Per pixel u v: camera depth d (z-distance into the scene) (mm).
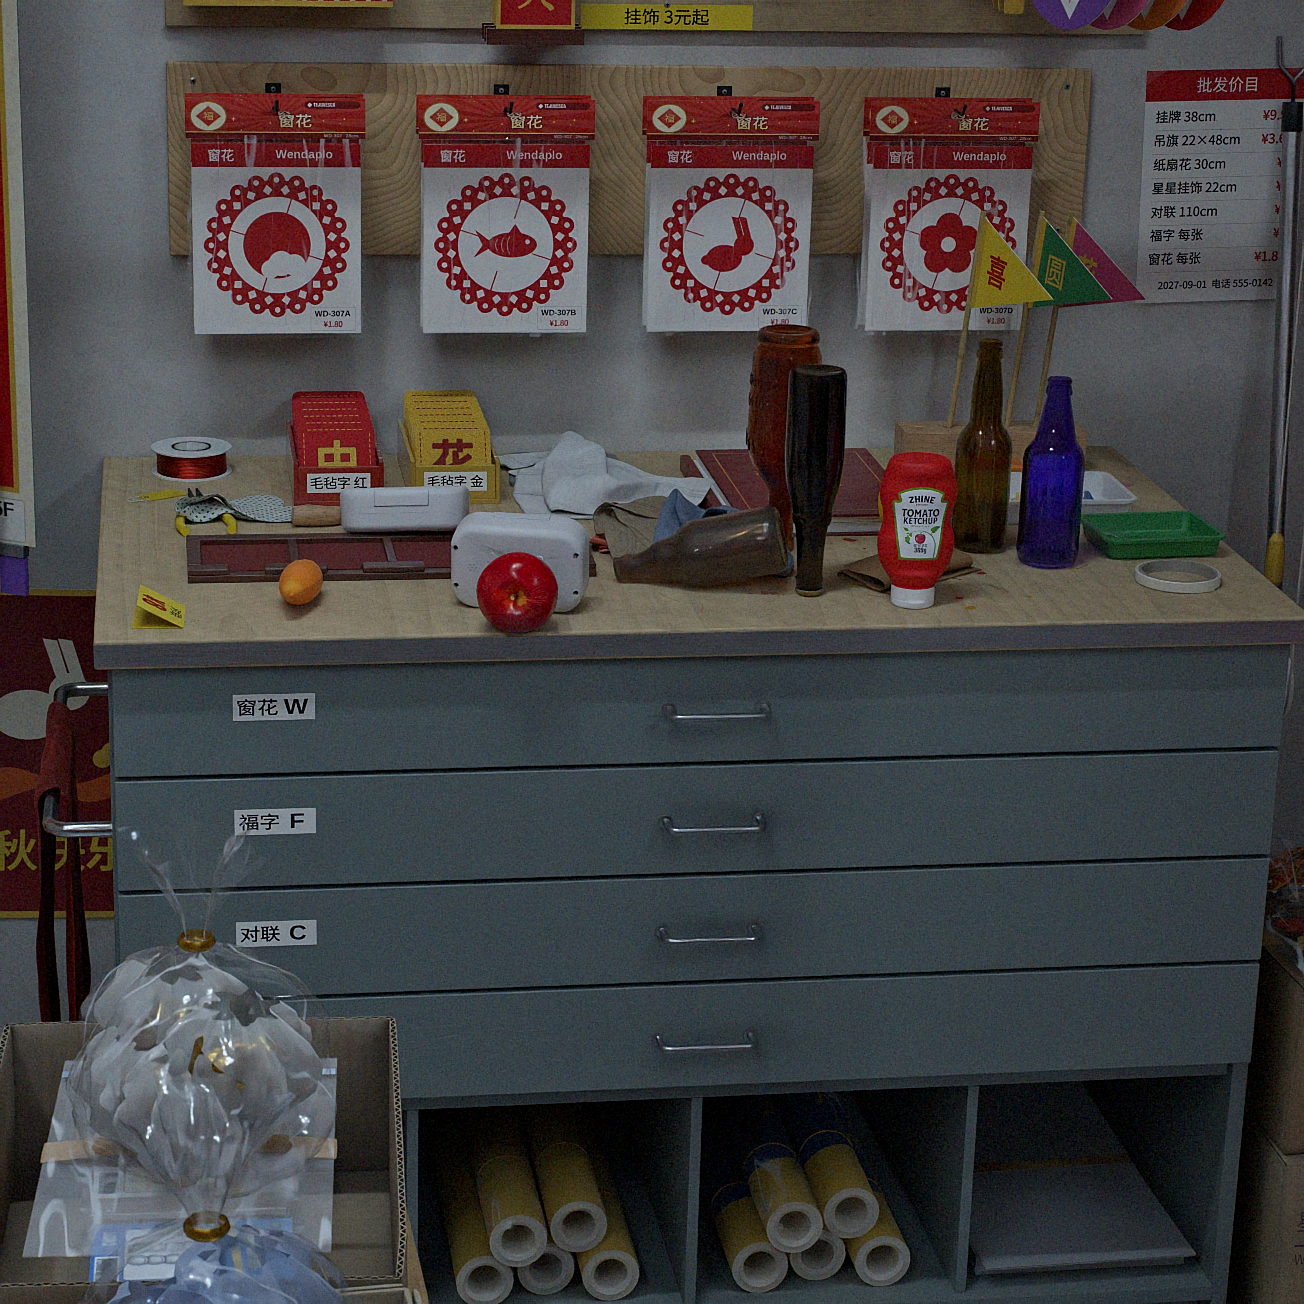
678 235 3618
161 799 3085
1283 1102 3407
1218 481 3902
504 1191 3386
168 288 3629
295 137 3517
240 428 3693
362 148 3599
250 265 3554
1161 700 3216
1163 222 3784
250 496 3518
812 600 3204
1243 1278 3533
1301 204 3806
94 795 3803
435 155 3547
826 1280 3451
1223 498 3910
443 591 3199
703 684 3135
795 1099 3629
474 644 3070
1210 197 3783
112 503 3483
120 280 3618
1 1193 1711
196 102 3489
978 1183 3621
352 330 3595
